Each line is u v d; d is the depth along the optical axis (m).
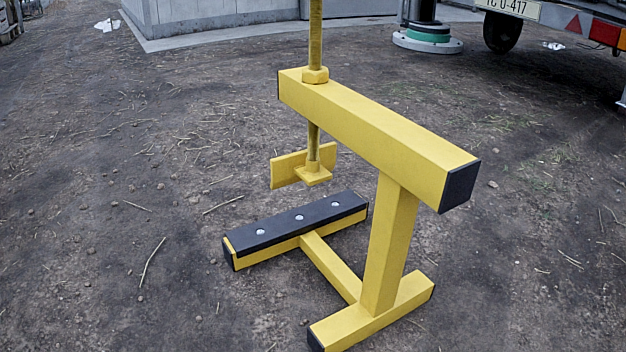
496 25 2.131
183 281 0.682
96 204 0.874
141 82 1.678
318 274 0.705
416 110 1.379
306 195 0.920
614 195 0.915
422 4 2.239
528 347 0.539
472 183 0.380
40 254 0.713
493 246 0.761
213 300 0.647
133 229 0.803
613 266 0.681
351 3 3.050
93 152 1.099
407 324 0.600
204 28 2.633
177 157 1.069
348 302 0.635
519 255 0.730
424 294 0.618
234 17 2.707
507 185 0.956
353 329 0.546
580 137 1.240
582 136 1.249
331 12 3.002
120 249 0.745
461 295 0.653
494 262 0.721
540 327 0.573
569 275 0.674
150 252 0.743
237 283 0.680
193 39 2.413
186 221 0.832
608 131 1.312
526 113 1.412
